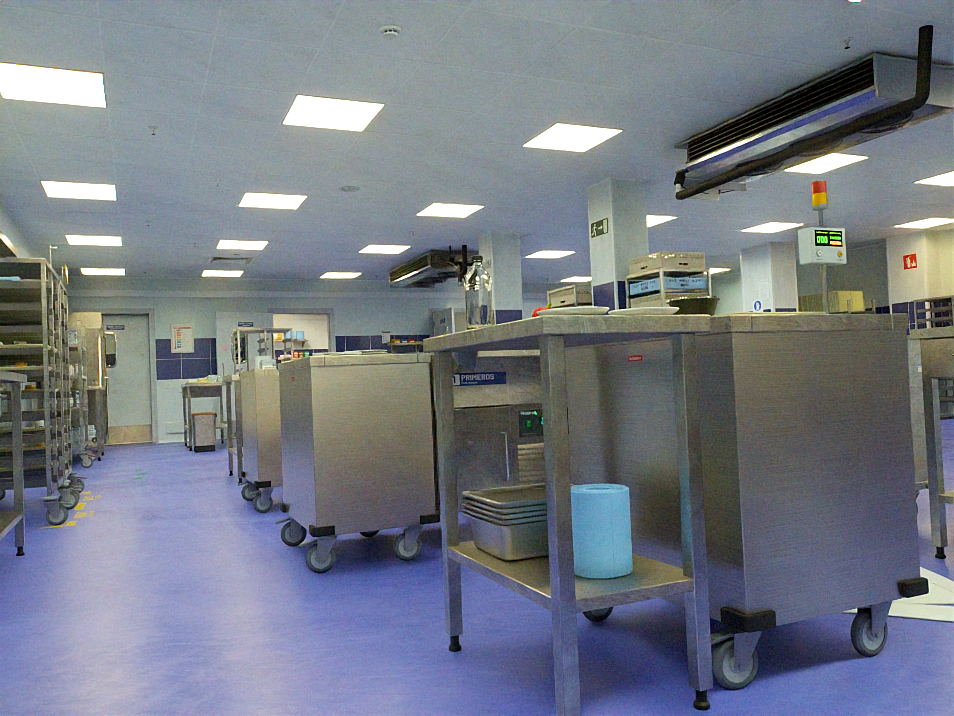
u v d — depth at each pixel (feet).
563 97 17.135
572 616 5.360
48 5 12.170
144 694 6.561
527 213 29.010
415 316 46.506
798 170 24.307
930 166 24.585
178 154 20.037
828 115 16.315
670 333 5.842
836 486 6.303
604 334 5.581
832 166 23.996
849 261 41.560
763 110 17.897
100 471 26.361
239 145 19.516
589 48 14.630
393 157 21.116
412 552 11.093
